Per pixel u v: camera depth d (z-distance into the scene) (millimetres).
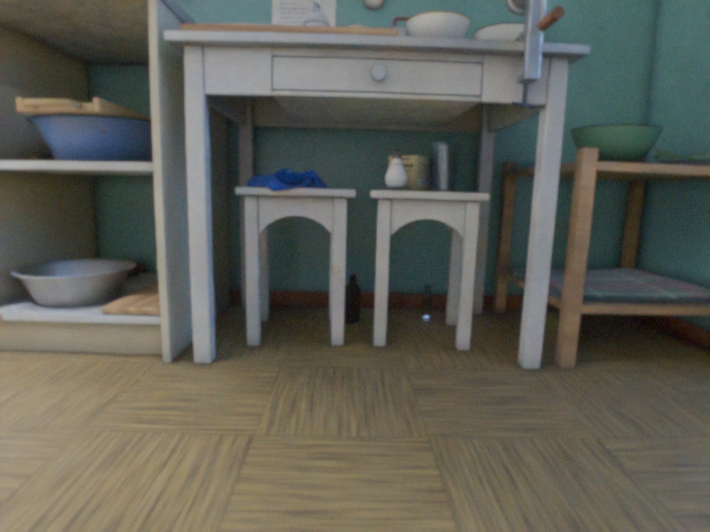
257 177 1159
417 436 770
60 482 615
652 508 592
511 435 778
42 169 1012
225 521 557
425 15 952
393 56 956
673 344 1281
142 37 1190
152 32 935
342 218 1153
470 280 1167
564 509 591
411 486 636
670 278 1289
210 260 1043
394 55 956
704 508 590
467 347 1198
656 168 1010
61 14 1022
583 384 996
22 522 535
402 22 1468
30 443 705
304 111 1167
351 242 1591
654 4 1468
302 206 1145
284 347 1190
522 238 1598
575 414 857
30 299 1176
